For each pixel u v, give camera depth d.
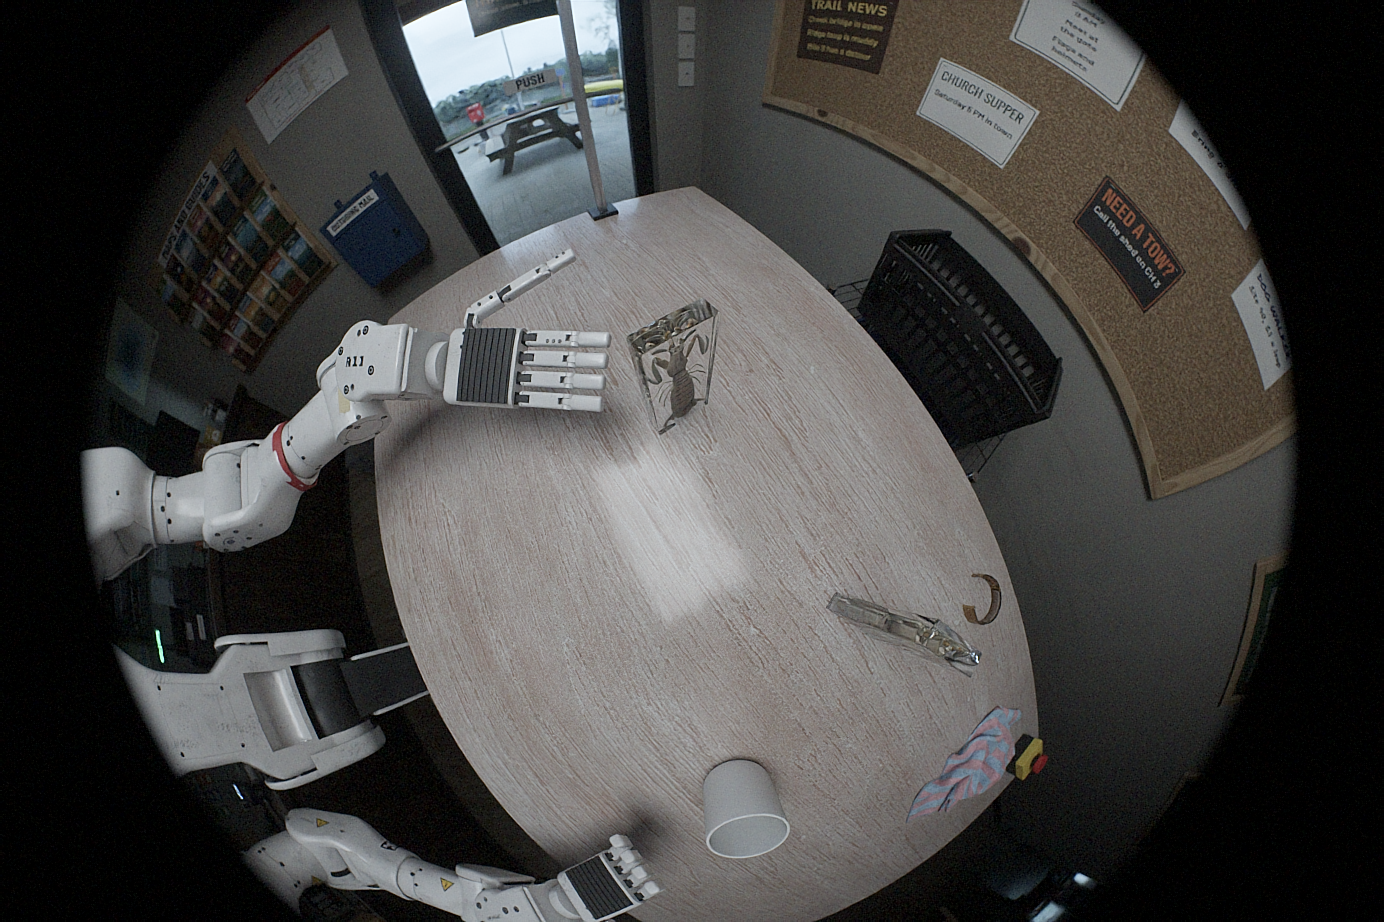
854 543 0.301
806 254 0.862
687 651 0.264
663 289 0.420
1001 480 0.546
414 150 0.365
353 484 1.068
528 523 0.304
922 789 0.164
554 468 0.326
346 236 0.375
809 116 0.445
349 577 0.810
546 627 0.267
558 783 0.195
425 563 0.280
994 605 0.255
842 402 0.359
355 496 1.046
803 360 0.379
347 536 0.931
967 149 0.217
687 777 0.209
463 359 0.214
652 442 0.337
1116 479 0.202
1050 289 0.249
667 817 0.184
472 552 0.289
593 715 0.235
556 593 0.280
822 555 0.297
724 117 0.678
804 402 0.358
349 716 0.131
